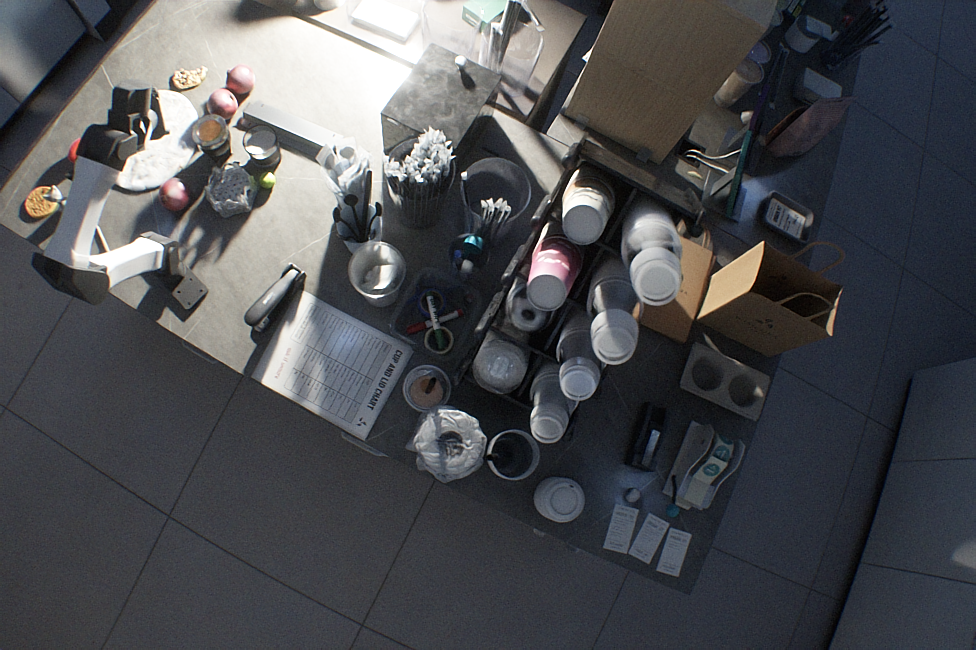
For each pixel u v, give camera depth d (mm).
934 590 1796
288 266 1306
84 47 2331
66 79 2281
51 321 2036
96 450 1958
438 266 1408
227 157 1388
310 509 2054
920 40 3223
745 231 1569
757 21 1019
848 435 2469
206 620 1885
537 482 1323
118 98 883
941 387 2265
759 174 1625
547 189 1502
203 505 1987
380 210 1282
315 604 1971
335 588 1998
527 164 1510
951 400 2172
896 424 2524
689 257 1502
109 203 1309
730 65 1148
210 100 1341
